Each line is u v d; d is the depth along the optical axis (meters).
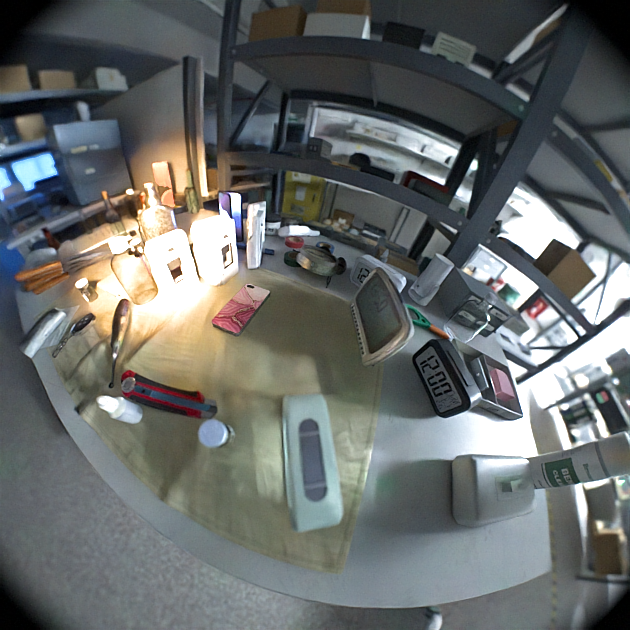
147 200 0.255
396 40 0.209
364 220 2.752
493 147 0.397
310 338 0.305
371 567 0.097
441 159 1.540
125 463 0.116
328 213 2.875
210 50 0.962
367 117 1.625
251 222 0.424
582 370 1.554
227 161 0.597
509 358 0.758
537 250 1.728
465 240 0.520
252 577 0.080
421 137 1.564
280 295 0.364
